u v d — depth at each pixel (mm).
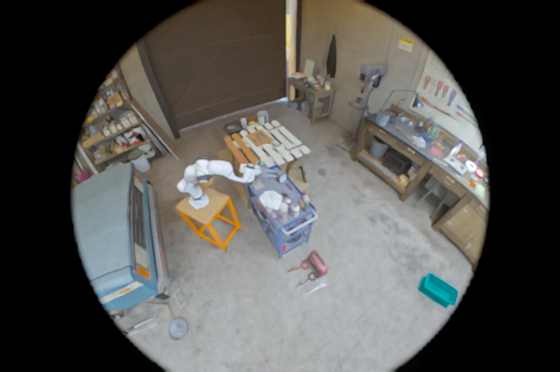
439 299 1823
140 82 2911
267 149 2471
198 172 1406
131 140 3319
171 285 2086
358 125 3418
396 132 2472
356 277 2124
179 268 2222
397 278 2085
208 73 3715
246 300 1996
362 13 2489
